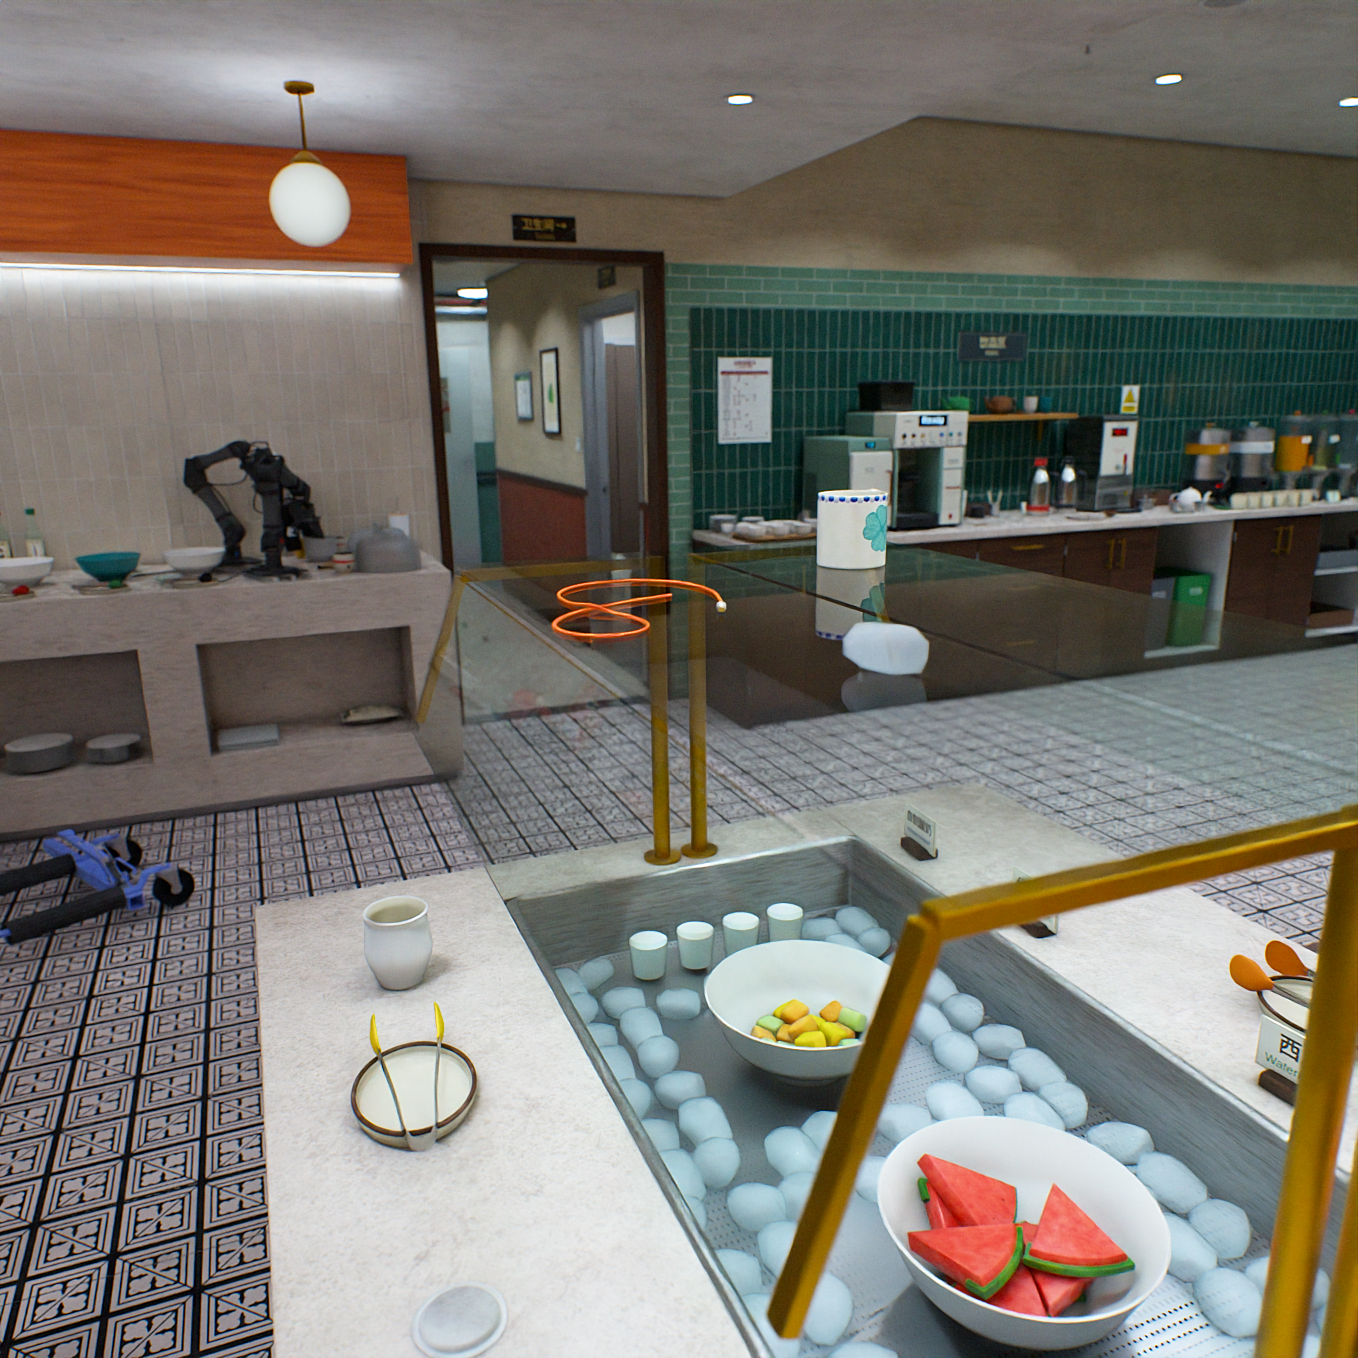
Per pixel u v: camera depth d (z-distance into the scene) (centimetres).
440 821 413.1
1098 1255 89.2
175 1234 209.0
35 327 428.8
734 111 365.7
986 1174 102.5
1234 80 495.2
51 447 440.8
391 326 478.5
